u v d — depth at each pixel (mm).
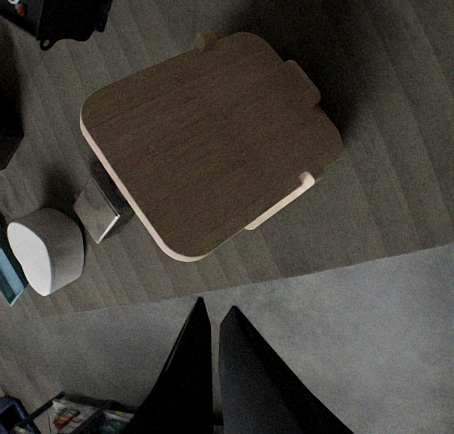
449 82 206
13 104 429
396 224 252
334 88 243
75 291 482
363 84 233
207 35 222
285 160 225
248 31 259
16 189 482
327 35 234
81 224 427
